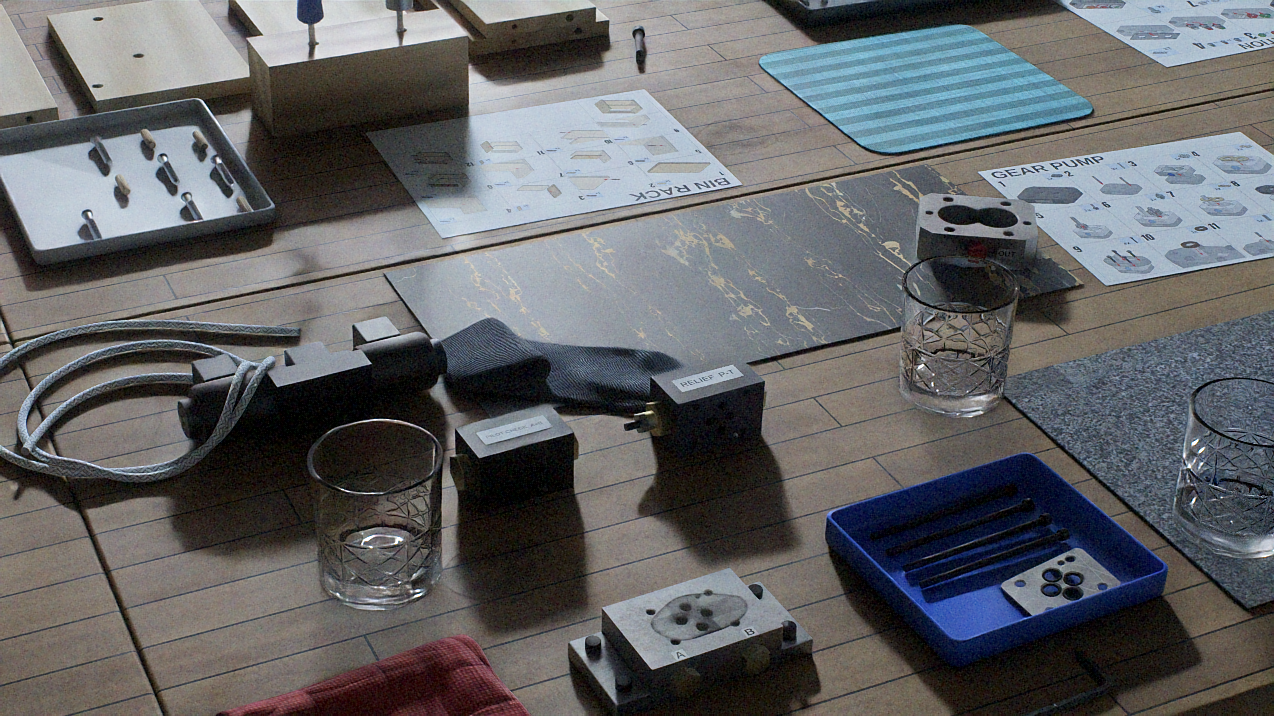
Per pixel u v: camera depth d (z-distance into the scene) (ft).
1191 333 5.190
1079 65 6.660
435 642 4.028
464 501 4.500
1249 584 4.304
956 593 4.249
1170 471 4.657
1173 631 4.176
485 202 5.719
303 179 5.816
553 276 5.361
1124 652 4.115
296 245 5.481
